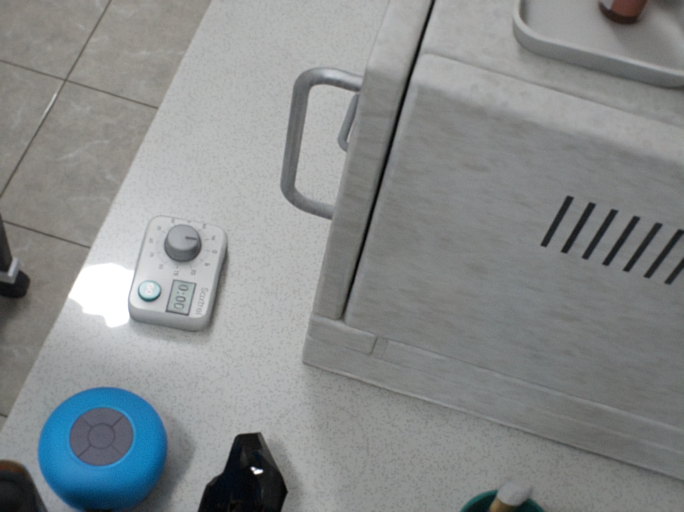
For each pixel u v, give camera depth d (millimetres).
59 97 2002
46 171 1913
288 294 840
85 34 2090
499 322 673
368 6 1014
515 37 528
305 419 787
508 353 702
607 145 514
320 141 922
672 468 776
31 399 766
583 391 717
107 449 696
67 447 694
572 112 515
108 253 837
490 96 514
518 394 745
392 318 704
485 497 682
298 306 835
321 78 589
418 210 597
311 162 909
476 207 581
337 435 784
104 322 806
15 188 1886
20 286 1731
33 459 744
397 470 776
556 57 524
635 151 512
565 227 575
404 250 634
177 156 894
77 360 787
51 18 2099
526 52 531
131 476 694
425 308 683
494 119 519
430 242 620
